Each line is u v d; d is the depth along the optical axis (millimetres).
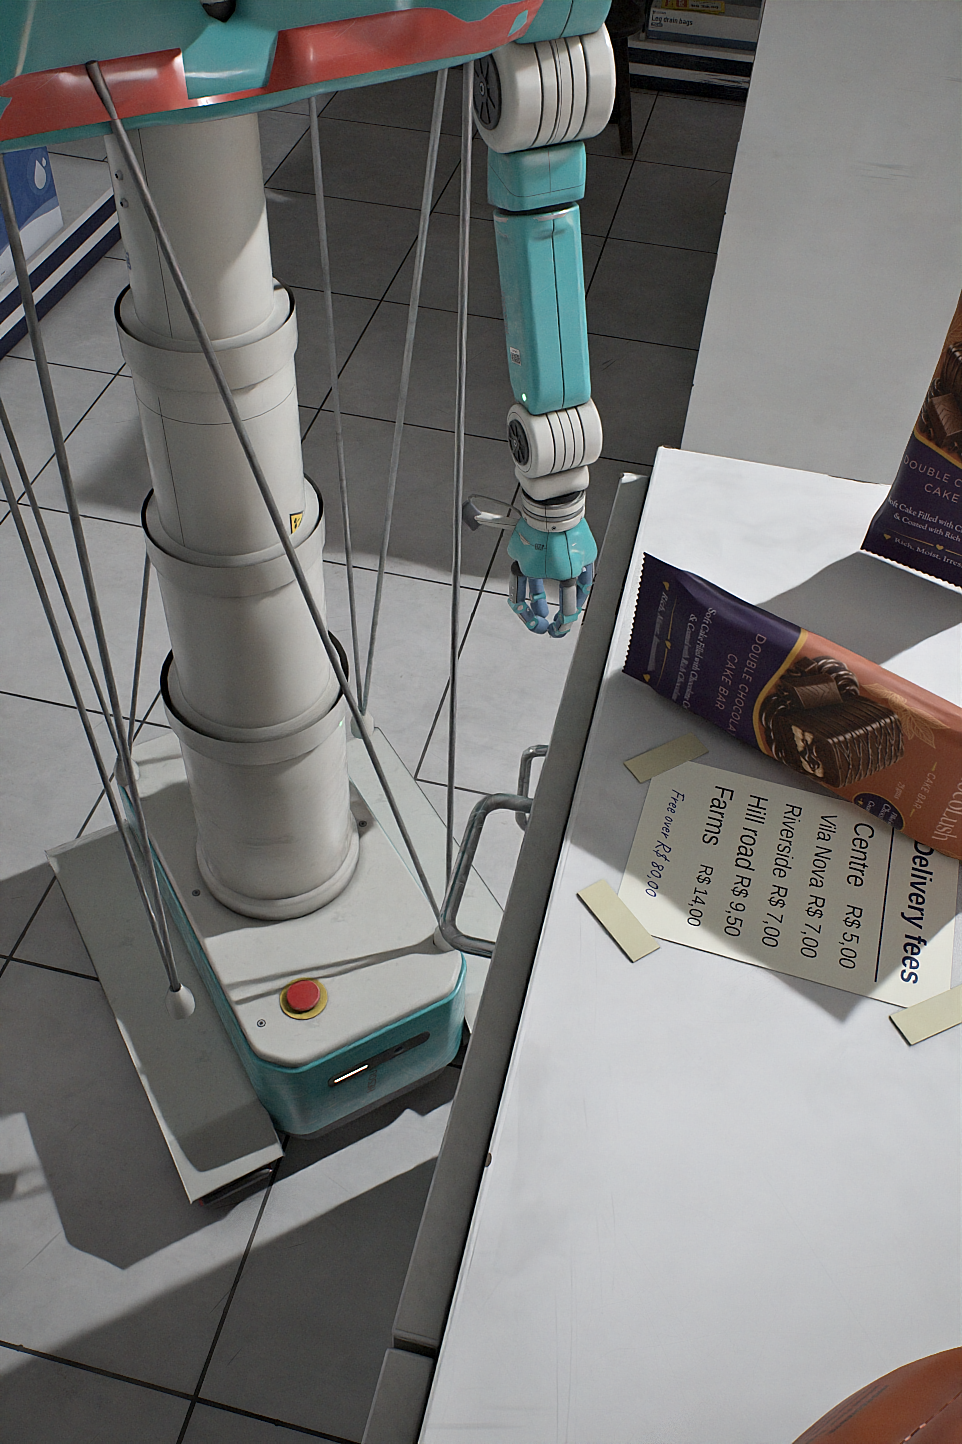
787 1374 419
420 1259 460
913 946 531
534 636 1970
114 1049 1484
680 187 3011
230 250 822
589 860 556
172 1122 1288
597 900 541
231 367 865
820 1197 459
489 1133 493
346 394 2394
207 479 934
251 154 798
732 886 548
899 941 532
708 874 552
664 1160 466
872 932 535
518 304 1049
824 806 579
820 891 548
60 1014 1512
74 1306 1293
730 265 1604
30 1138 1409
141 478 2204
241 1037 1250
